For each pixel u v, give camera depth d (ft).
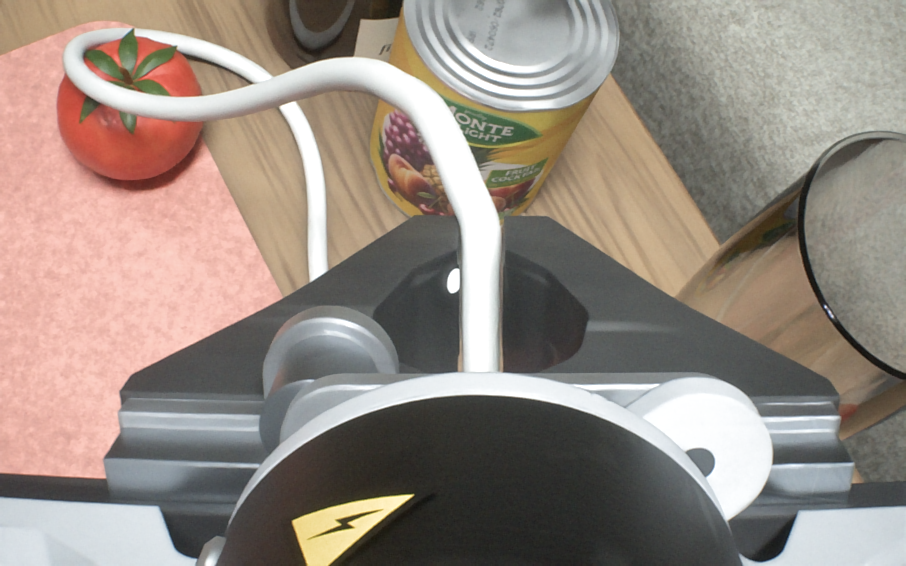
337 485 0.271
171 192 1.307
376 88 0.687
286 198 1.348
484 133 1.125
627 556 0.239
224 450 0.387
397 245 0.593
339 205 1.360
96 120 1.174
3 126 1.292
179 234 1.289
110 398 1.197
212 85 1.387
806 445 0.389
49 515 0.369
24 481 0.394
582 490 0.261
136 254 1.268
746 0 1.477
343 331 0.387
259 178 1.351
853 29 1.496
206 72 1.393
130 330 1.231
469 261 0.623
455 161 0.628
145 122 1.187
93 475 1.160
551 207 1.422
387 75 0.681
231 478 0.380
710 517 0.296
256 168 1.355
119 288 1.247
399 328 0.542
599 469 0.275
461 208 0.624
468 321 0.637
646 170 1.477
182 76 1.232
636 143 1.490
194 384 0.420
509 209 1.340
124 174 1.225
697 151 1.597
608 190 1.451
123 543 0.354
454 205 0.628
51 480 0.396
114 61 1.202
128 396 0.413
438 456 0.271
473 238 0.620
